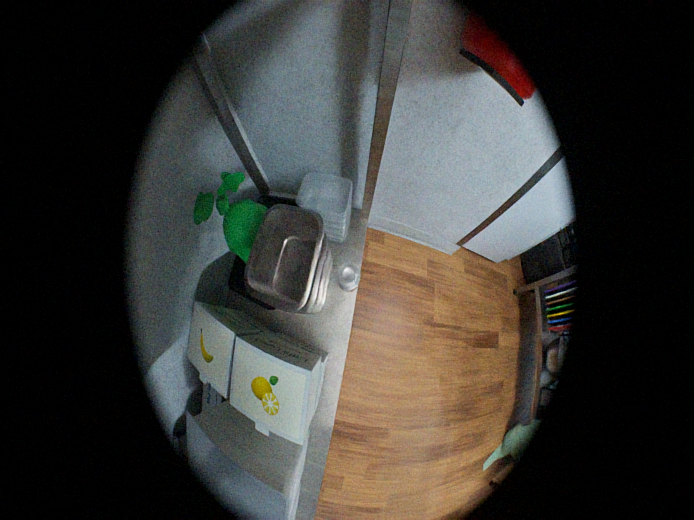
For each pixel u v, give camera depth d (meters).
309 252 0.356
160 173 0.139
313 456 0.322
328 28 0.161
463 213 0.493
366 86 0.266
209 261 0.380
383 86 0.195
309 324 0.462
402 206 0.600
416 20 0.116
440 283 0.720
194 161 0.241
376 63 0.214
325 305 0.482
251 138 0.438
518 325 0.626
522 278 0.743
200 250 0.333
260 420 0.188
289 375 0.222
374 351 0.619
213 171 0.326
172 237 0.215
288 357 0.255
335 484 0.400
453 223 0.565
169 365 0.183
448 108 0.237
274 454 0.202
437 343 0.627
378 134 0.284
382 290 0.703
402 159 0.416
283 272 0.339
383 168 0.470
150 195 0.123
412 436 0.487
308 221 0.293
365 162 0.470
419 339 0.635
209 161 0.298
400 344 0.629
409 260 0.753
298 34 0.169
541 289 0.458
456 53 0.132
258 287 0.257
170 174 0.171
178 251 0.242
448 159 0.349
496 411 0.461
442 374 0.578
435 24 0.107
